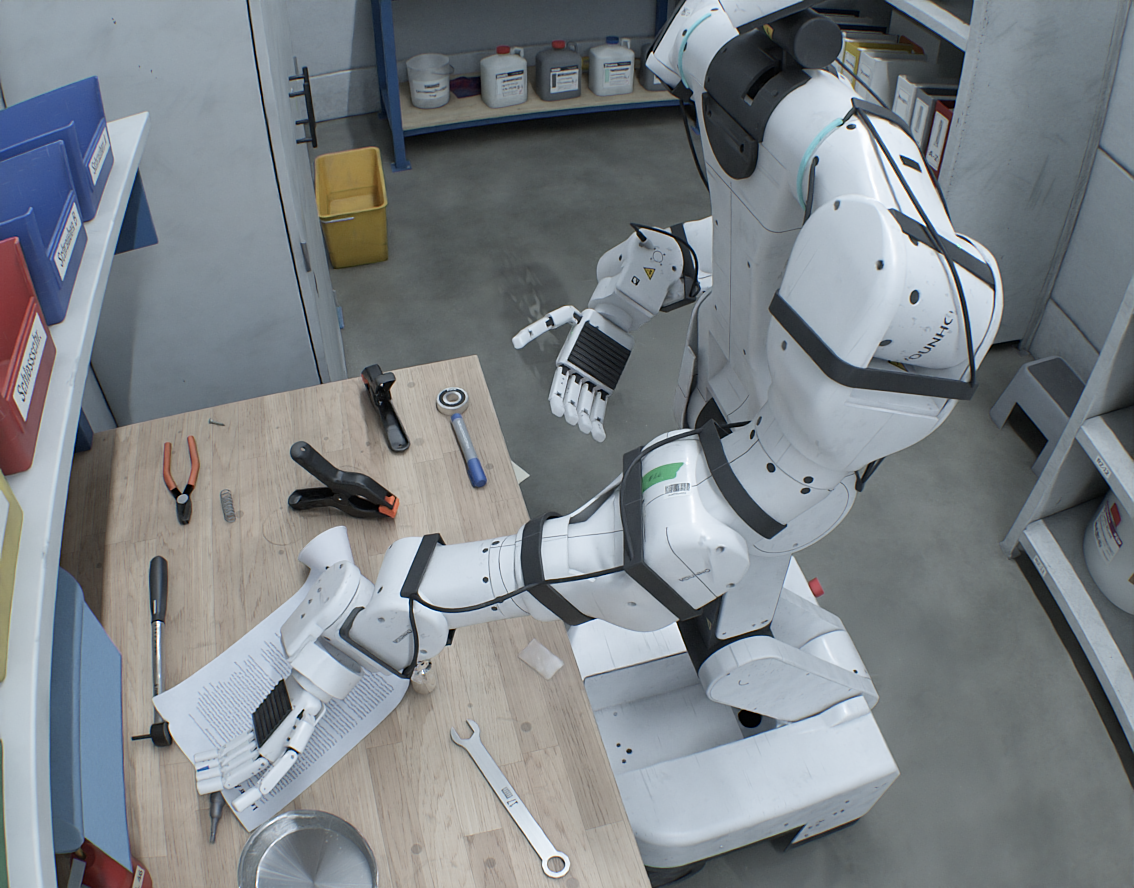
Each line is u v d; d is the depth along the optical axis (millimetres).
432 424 1253
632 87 3700
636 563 676
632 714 1666
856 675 1497
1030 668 1914
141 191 989
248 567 1081
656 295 1063
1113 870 1478
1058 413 2243
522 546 767
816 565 2167
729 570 684
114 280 1341
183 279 1385
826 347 543
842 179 563
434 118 3541
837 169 567
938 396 574
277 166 1292
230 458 1211
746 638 1254
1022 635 1984
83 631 632
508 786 879
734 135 687
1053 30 1791
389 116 3613
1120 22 1781
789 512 660
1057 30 1792
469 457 1187
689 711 1667
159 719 904
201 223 1321
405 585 780
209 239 1347
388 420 1237
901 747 1803
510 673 980
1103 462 1708
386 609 771
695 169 3559
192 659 985
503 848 836
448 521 1132
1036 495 1993
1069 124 2051
